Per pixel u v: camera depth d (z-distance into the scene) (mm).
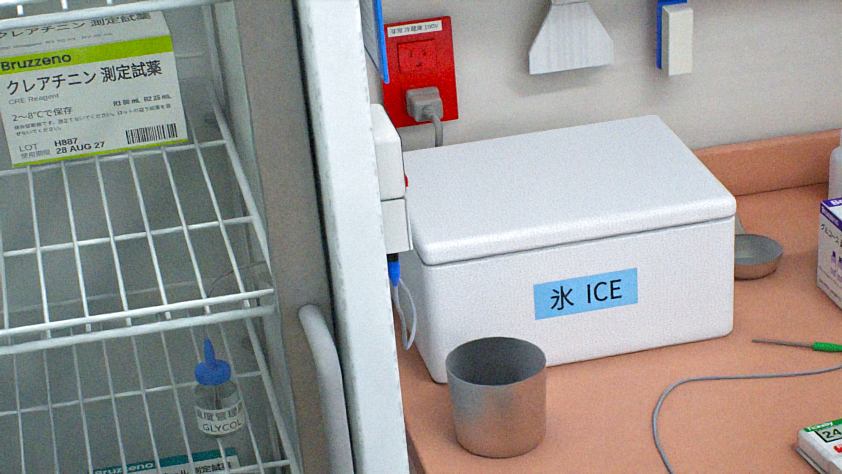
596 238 1599
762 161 1915
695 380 1628
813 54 1889
